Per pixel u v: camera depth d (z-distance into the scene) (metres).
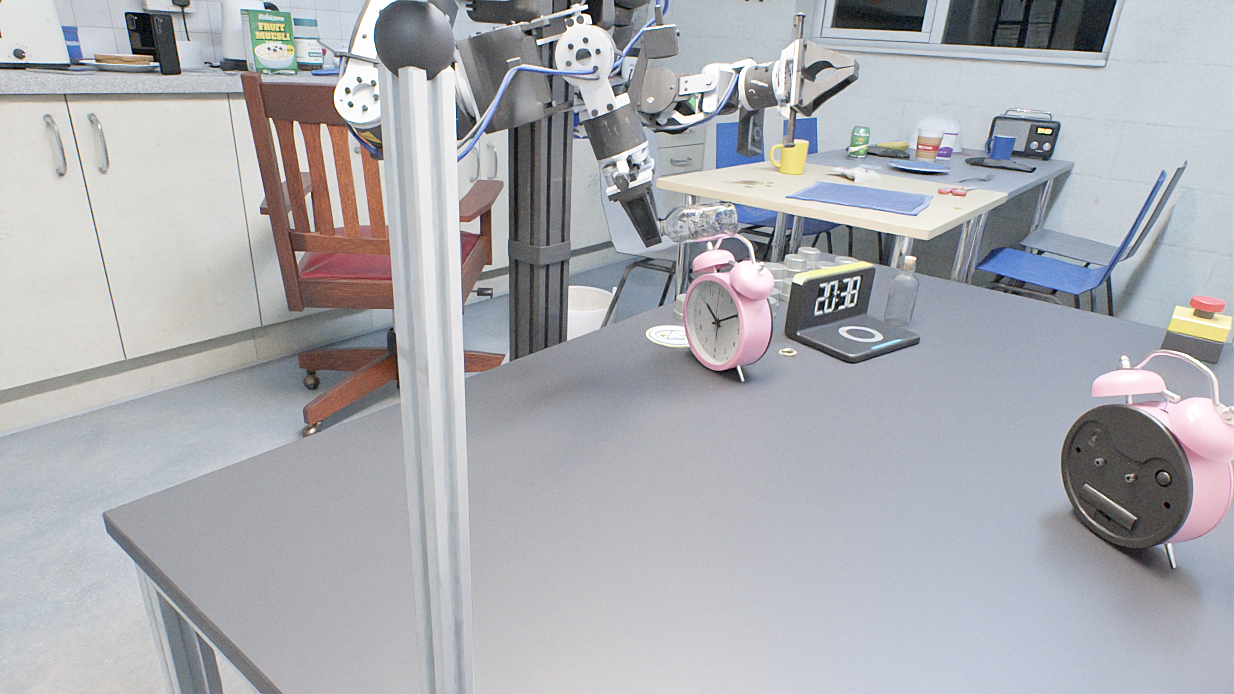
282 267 1.847
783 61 0.963
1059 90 3.089
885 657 0.490
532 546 0.574
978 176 2.496
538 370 0.878
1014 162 2.750
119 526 0.565
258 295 2.369
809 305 1.012
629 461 0.700
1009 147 2.872
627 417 0.782
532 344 1.070
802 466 0.711
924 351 1.017
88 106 1.875
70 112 1.849
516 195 1.002
